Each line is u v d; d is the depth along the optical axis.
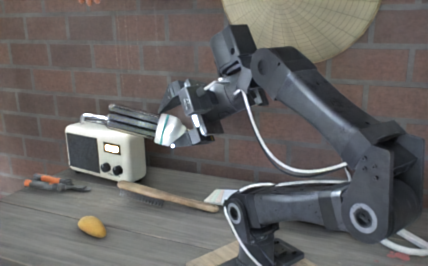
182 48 1.182
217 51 0.669
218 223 0.931
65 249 0.834
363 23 0.944
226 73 0.693
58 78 1.404
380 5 0.946
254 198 0.662
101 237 0.870
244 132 1.172
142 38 1.227
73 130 1.187
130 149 1.101
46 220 0.957
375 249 0.819
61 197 1.078
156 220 0.948
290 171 1.146
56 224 0.937
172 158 1.298
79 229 0.913
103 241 0.863
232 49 0.660
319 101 0.519
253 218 0.673
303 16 0.889
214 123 0.708
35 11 1.367
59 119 1.452
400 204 0.472
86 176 1.225
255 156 1.178
